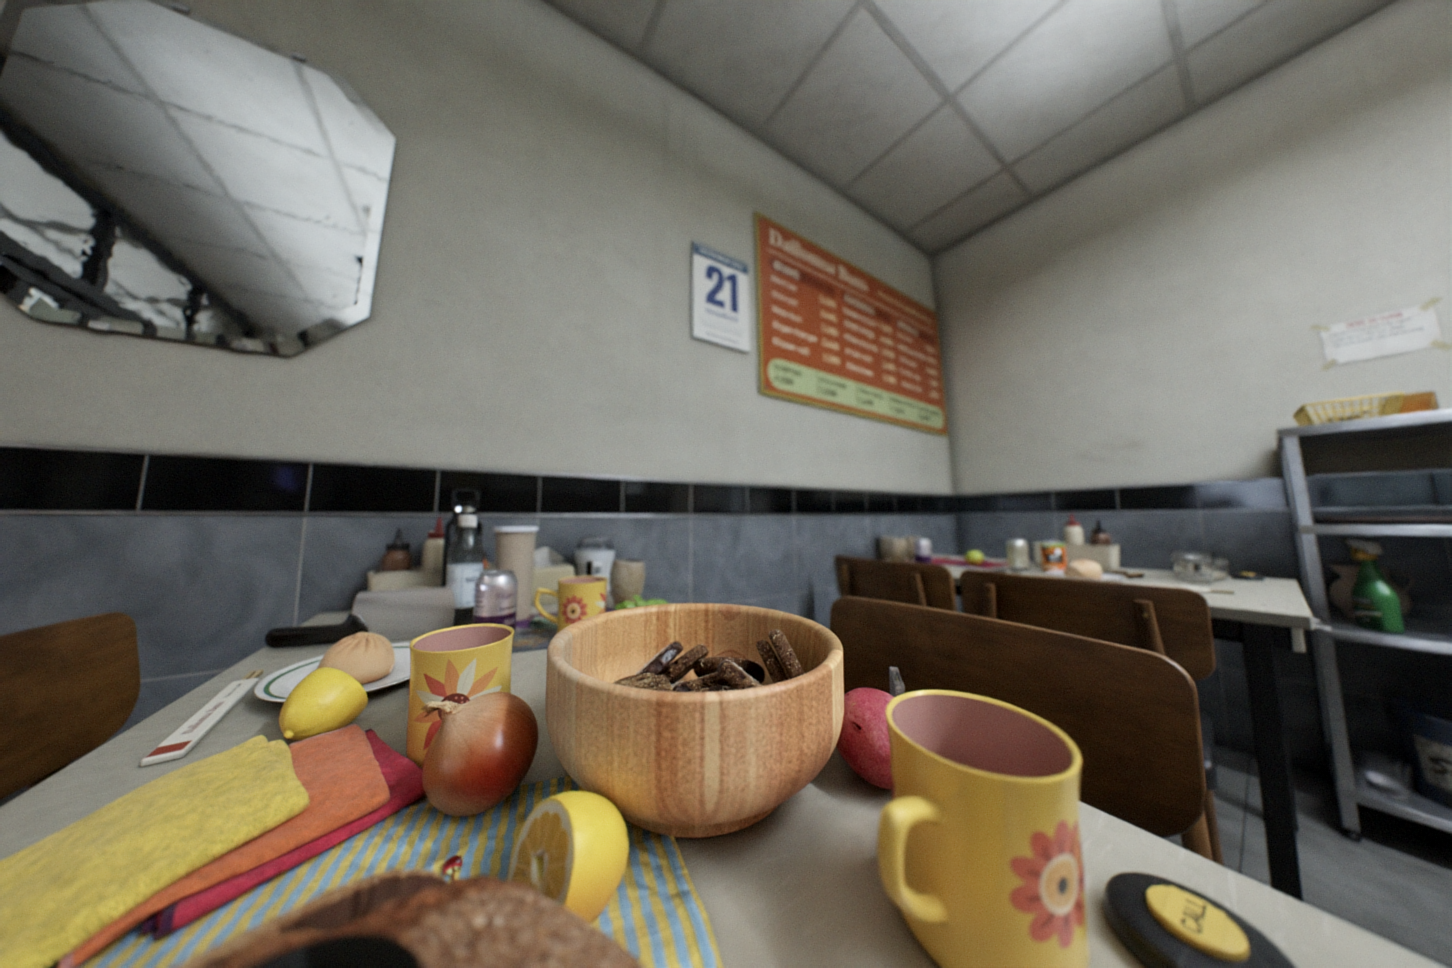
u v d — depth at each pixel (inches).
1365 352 46.75
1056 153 69.33
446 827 9.57
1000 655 19.96
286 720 12.50
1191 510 59.34
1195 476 59.41
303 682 13.39
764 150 68.71
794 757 8.75
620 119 52.78
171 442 27.79
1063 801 5.98
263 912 7.19
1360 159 47.32
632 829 9.66
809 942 6.94
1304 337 50.94
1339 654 47.09
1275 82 53.36
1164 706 14.29
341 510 32.81
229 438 29.57
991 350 87.10
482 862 8.58
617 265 50.30
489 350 40.99
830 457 69.15
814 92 60.06
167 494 27.24
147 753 12.06
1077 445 72.87
